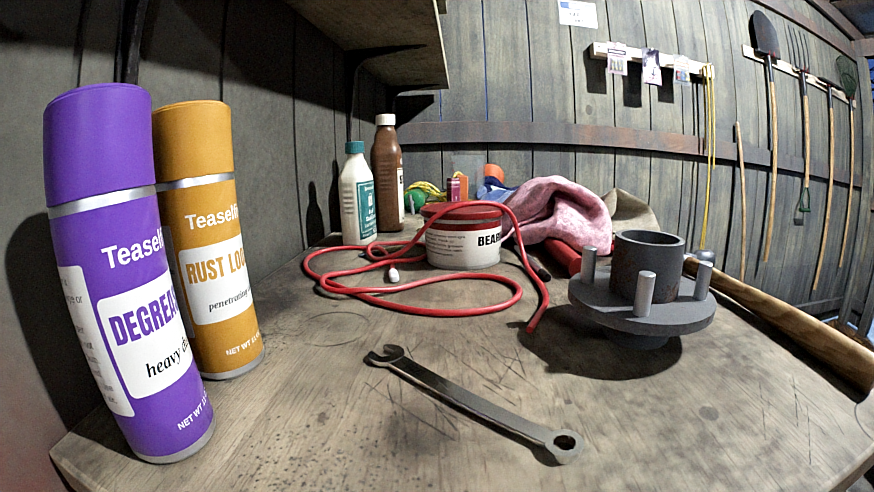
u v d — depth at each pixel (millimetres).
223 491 123
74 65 129
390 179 655
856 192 1298
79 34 123
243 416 181
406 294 381
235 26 326
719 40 1206
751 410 150
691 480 119
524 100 1386
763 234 1459
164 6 202
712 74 1169
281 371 234
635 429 164
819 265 1411
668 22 1219
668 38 1244
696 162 1396
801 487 82
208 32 279
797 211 1401
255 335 238
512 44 1321
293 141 531
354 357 258
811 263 1477
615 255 258
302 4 452
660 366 219
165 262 144
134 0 159
